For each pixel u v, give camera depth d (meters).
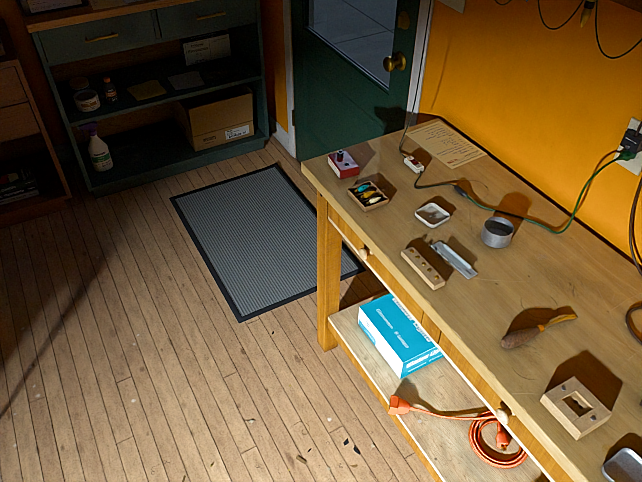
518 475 1.583
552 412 1.031
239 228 2.656
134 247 2.568
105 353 2.145
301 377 2.069
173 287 2.391
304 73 2.616
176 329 2.229
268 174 2.964
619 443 0.993
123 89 2.707
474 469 1.596
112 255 2.531
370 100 2.164
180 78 2.767
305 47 2.508
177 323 2.250
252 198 2.819
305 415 1.957
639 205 1.271
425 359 1.815
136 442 1.885
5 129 2.345
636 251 1.320
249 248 2.557
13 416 1.954
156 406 1.982
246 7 2.549
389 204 1.473
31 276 2.437
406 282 1.284
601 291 1.253
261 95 2.902
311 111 2.689
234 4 2.513
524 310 1.213
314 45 2.424
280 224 2.676
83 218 2.715
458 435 1.671
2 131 2.344
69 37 2.261
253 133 3.063
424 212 1.447
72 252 2.545
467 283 1.270
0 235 2.627
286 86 2.832
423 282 1.272
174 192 2.861
